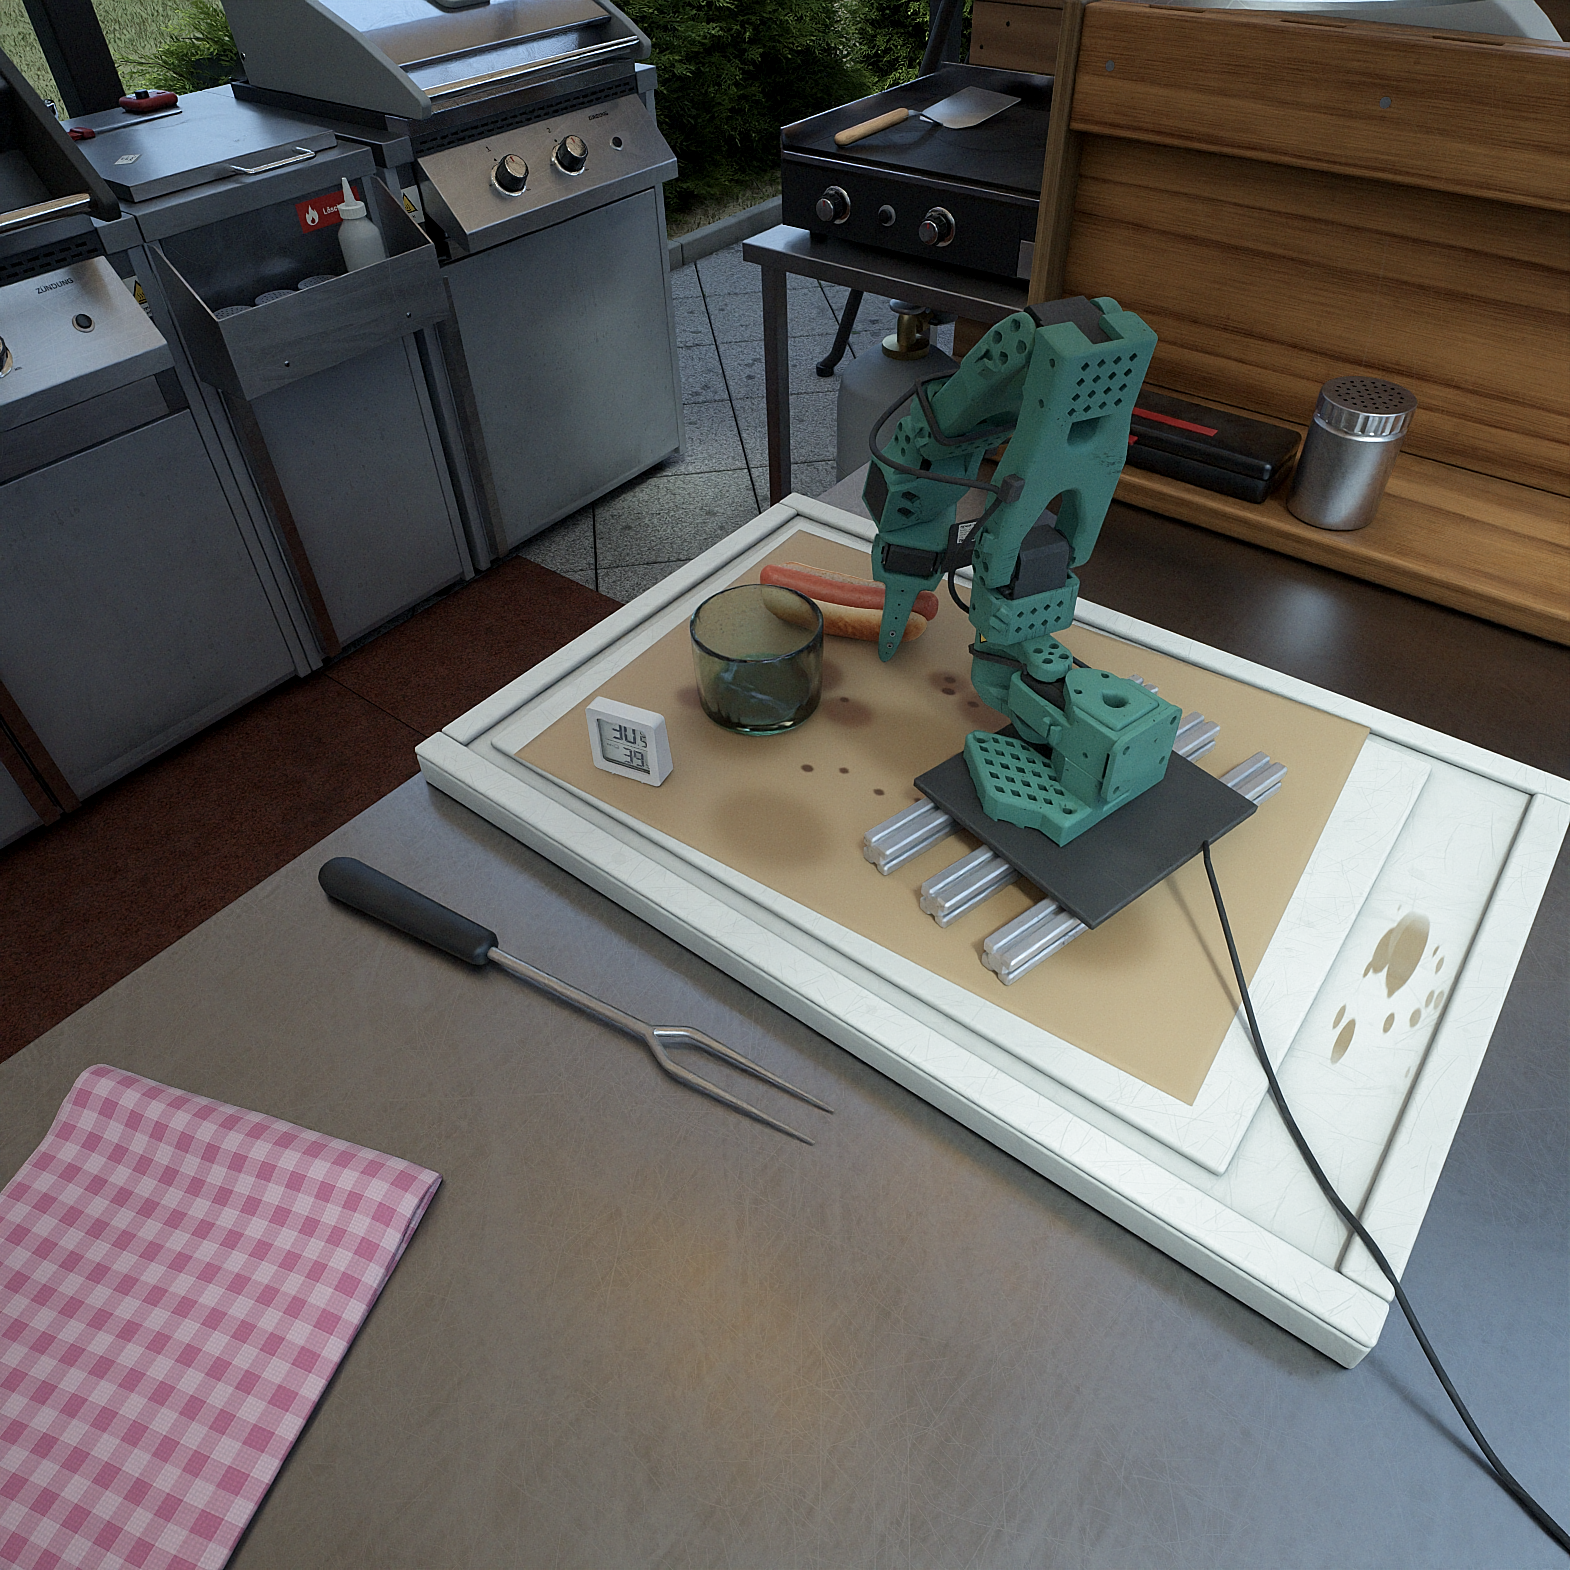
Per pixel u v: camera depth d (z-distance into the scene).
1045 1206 0.511
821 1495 0.429
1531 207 0.812
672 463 2.857
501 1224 0.510
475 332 2.162
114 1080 0.549
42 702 1.792
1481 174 0.792
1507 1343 0.462
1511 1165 0.519
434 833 0.693
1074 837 0.598
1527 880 0.606
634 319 2.483
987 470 1.010
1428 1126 0.502
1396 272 0.890
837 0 4.526
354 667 2.255
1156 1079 0.523
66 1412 0.450
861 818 0.652
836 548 0.864
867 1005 0.557
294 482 1.988
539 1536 0.421
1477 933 0.584
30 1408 0.451
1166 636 0.773
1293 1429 0.440
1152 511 0.949
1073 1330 0.471
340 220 1.854
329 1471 0.438
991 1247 0.498
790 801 0.663
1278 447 0.901
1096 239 1.025
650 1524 0.423
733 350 3.366
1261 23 0.825
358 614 2.220
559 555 2.554
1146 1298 0.480
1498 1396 0.447
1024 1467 0.434
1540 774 0.666
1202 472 0.918
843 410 1.892
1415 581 0.842
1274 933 0.584
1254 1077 0.523
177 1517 0.421
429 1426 0.449
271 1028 0.590
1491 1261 0.487
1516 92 0.754
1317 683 0.780
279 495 1.940
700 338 3.437
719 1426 0.447
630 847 0.640
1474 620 0.829
